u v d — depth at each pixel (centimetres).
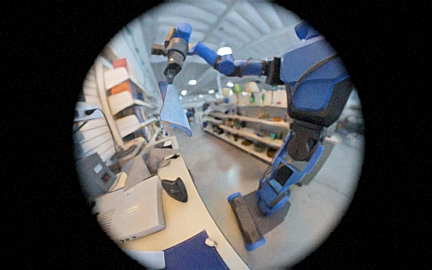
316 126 17.3
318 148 18.3
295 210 54.5
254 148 157.3
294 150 26.1
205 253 8.8
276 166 31.8
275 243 33.9
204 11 100.6
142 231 8.8
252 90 127.2
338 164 74.8
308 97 15.2
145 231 9.3
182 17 110.0
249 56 416.8
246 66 29.5
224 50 228.8
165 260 5.9
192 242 10.9
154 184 22.9
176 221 15.5
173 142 69.4
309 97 14.9
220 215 71.0
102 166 19.0
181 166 38.9
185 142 268.4
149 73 275.8
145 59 192.1
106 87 31.3
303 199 61.2
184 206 20.2
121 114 61.8
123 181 25.5
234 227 57.3
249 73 32.6
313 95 13.5
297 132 23.8
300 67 13.2
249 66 29.2
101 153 29.2
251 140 207.7
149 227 10.1
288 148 29.1
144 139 74.1
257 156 152.6
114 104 42.9
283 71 19.2
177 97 26.8
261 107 153.0
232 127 210.7
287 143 31.8
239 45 303.0
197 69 627.9
